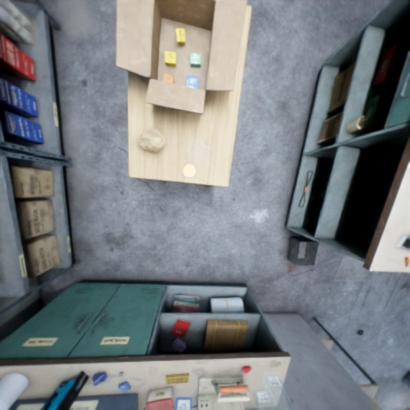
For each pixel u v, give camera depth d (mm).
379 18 969
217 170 778
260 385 1052
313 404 1160
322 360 1485
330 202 1229
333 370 1406
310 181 1565
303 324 1885
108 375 906
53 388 889
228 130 740
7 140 1203
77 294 1386
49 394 896
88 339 1011
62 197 1335
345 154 1151
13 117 1015
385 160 1193
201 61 663
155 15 552
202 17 597
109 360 899
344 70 1279
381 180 1228
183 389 991
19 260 1032
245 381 1029
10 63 976
